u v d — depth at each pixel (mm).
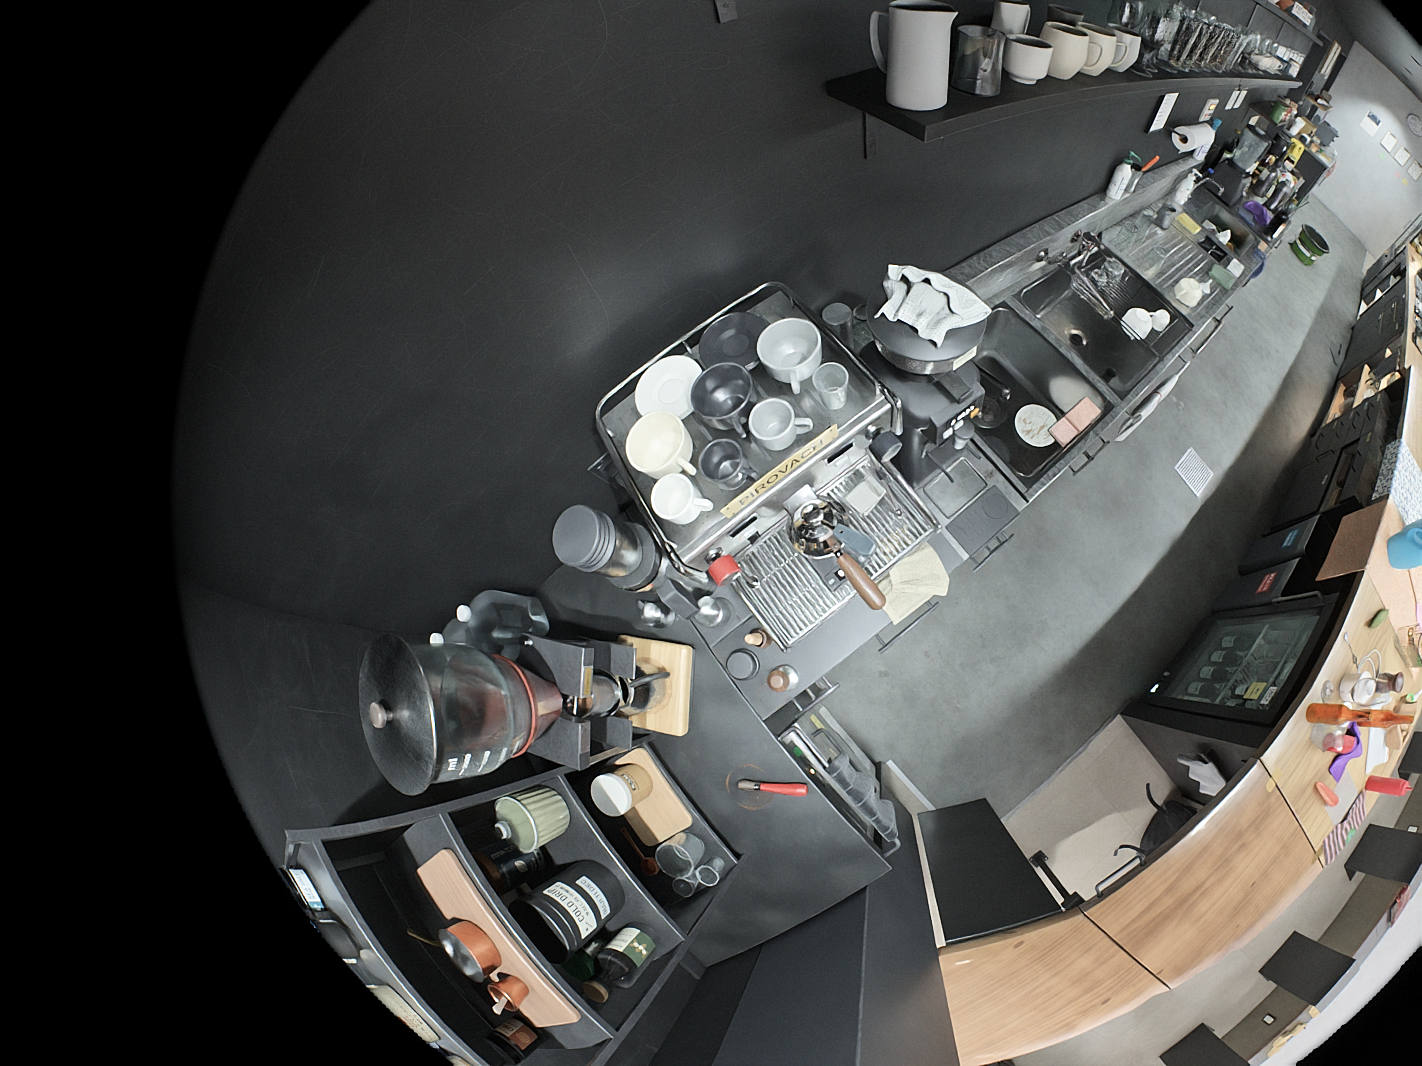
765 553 922
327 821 194
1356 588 903
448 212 289
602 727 635
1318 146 1944
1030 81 478
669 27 292
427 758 234
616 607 937
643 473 622
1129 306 1472
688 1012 484
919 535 899
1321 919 1066
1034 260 1269
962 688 1747
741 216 609
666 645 846
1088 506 1969
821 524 650
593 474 834
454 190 276
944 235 998
